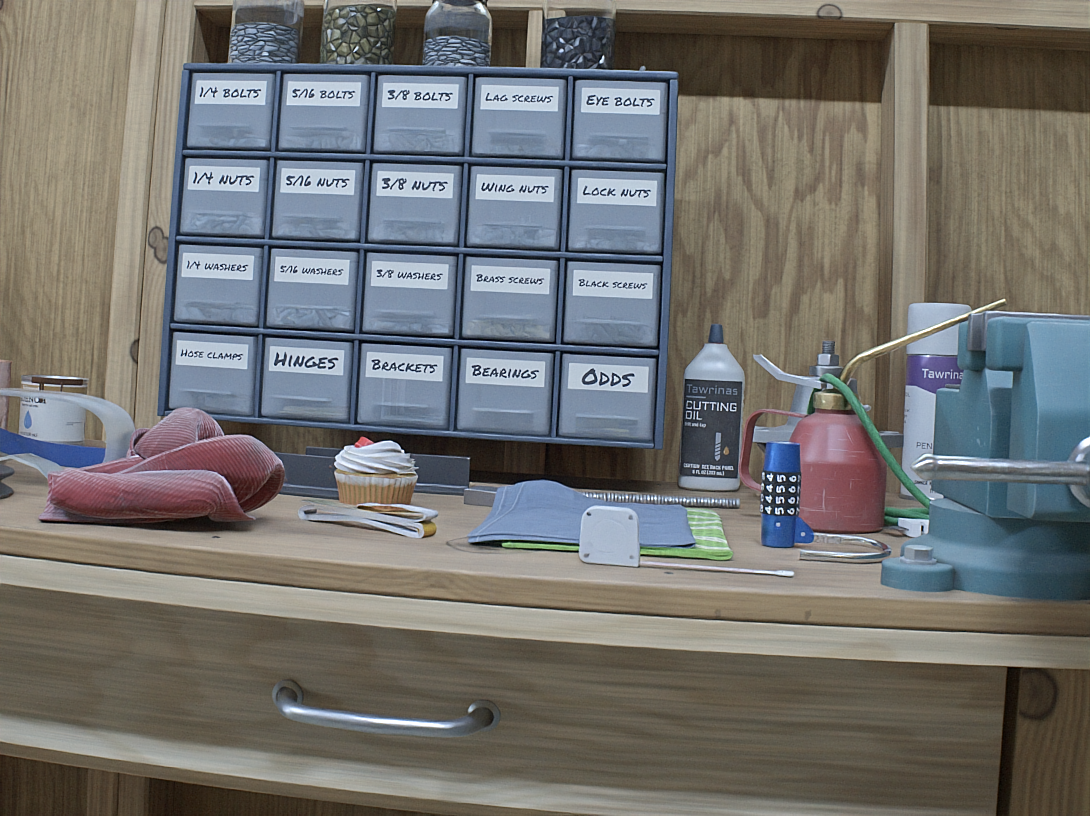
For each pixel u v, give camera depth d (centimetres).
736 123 141.5
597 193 117.2
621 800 73.9
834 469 93.4
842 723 72.5
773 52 141.6
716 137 141.7
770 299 139.4
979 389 72.4
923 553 70.5
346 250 122.6
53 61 154.1
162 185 141.2
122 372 140.1
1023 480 59.7
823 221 139.3
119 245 141.3
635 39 143.9
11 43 155.2
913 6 130.9
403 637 76.6
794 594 68.2
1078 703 71.5
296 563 72.3
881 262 136.2
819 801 72.3
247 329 120.9
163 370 121.8
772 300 139.4
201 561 73.1
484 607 70.6
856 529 93.0
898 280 128.9
